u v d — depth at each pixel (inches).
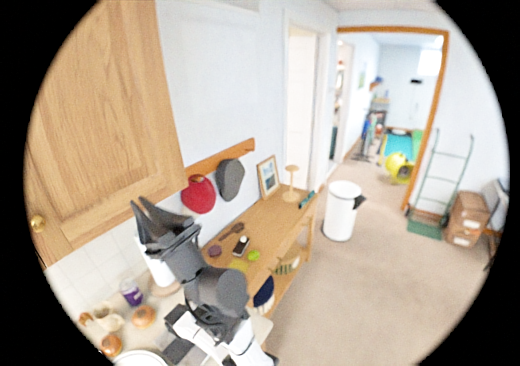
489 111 68.42
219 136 45.31
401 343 51.34
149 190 20.72
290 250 69.54
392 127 238.78
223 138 46.49
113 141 16.75
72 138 14.03
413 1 58.77
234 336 13.78
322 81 92.02
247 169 57.12
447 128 80.88
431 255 78.53
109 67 14.94
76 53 12.57
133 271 34.42
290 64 95.56
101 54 14.13
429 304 60.60
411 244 84.79
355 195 78.46
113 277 31.34
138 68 16.85
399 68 210.37
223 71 41.69
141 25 15.89
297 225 54.96
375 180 134.26
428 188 94.68
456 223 78.48
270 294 55.84
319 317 61.05
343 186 83.64
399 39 156.94
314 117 101.05
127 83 16.62
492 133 70.63
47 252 13.49
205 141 42.35
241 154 52.09
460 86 72.00
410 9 69.50
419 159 91.79
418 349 48.49
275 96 60.17
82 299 27.08
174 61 32.40
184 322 22.56
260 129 57.79
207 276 11.98
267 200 64.34
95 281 28.77
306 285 71.28
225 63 41.56
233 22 40.25
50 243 13.70
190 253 12.91
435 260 76.11
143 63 17.08
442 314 56.47
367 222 98.96
